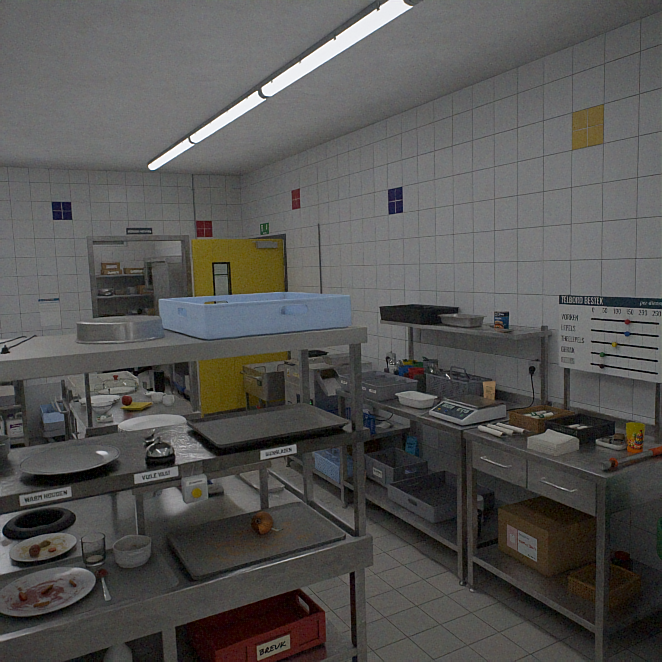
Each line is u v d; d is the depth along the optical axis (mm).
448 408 3588
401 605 3287
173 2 2643
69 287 6938
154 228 7332
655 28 2939
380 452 4693
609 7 2854
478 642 2949
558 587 2999
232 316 1815
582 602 2863
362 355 5542
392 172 4904
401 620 3150
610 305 3122
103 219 7051
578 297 3287
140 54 3268
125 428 2495
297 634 2092
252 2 2670
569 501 2742
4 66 3385
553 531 3084
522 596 3335
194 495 1738
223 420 2178
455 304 4371
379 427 4929
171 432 2088
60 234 6849
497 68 3717
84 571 1910
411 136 4652
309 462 2415
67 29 2898
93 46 3129
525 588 3027
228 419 2190
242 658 2001
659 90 2947
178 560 2016
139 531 2126
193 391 3930
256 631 2223
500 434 3146
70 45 3104
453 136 4243
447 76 3846
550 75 3493
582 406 3489
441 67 3661
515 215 3809
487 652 2872
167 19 2821
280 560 1940
